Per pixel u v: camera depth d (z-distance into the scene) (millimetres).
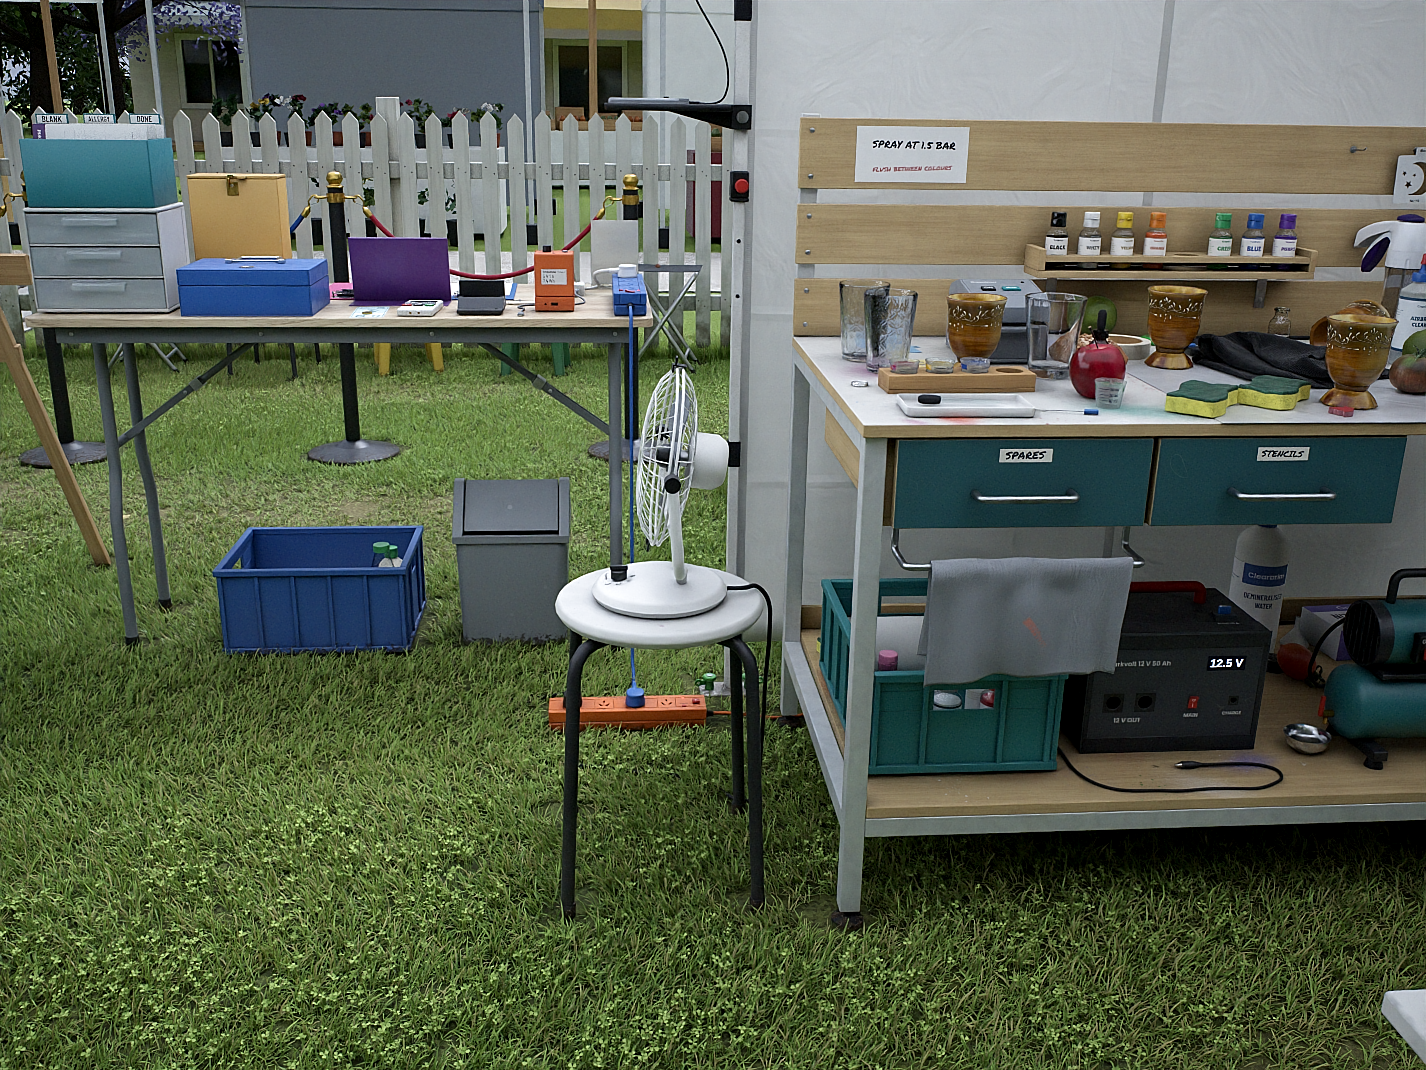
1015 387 1874
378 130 5710
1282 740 2083
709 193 5900
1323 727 2129
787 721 2539
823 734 2123
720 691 2687
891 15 2336
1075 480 1728
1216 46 2394
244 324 2530
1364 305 2178
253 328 2566
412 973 1778
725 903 1987
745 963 1841
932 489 1717
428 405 5111
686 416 1870
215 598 3154
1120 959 1835
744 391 2530
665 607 1858
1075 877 2066
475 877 2044
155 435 4639
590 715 2503
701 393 5356
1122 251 2228
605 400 5192
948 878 2059
